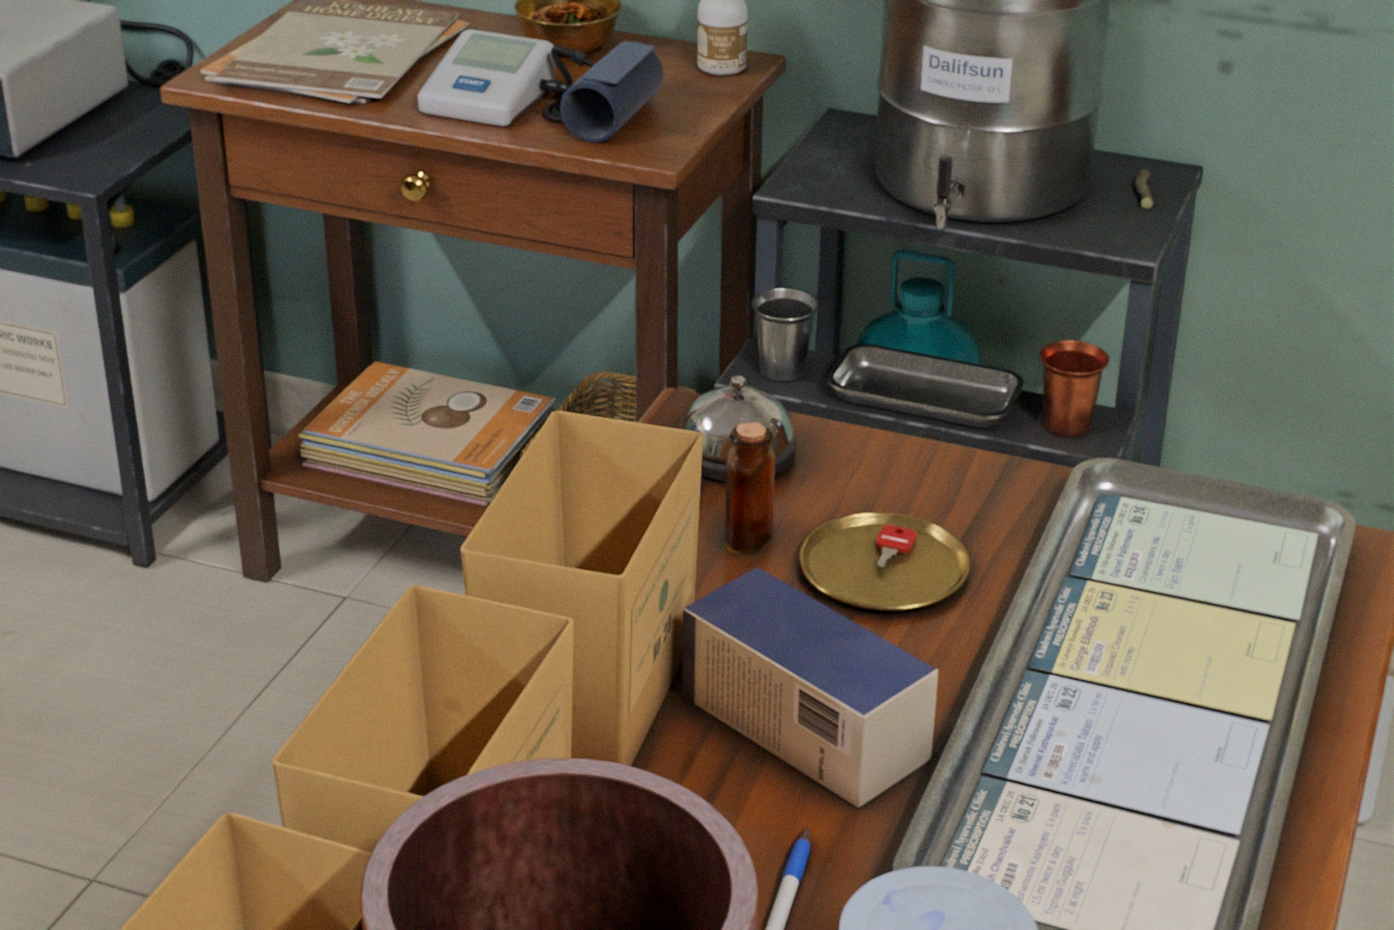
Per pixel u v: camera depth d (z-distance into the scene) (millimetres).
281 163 2738
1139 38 2648
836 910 1224
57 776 2740
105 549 3158
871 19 2756
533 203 2637
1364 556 1522
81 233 3060
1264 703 1375
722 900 1005
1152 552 1513
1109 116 2708
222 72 2709
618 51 2622
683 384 3120
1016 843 1264
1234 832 1274
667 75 2756
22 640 2974
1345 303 2718
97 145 2953
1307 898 1236
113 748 2787
